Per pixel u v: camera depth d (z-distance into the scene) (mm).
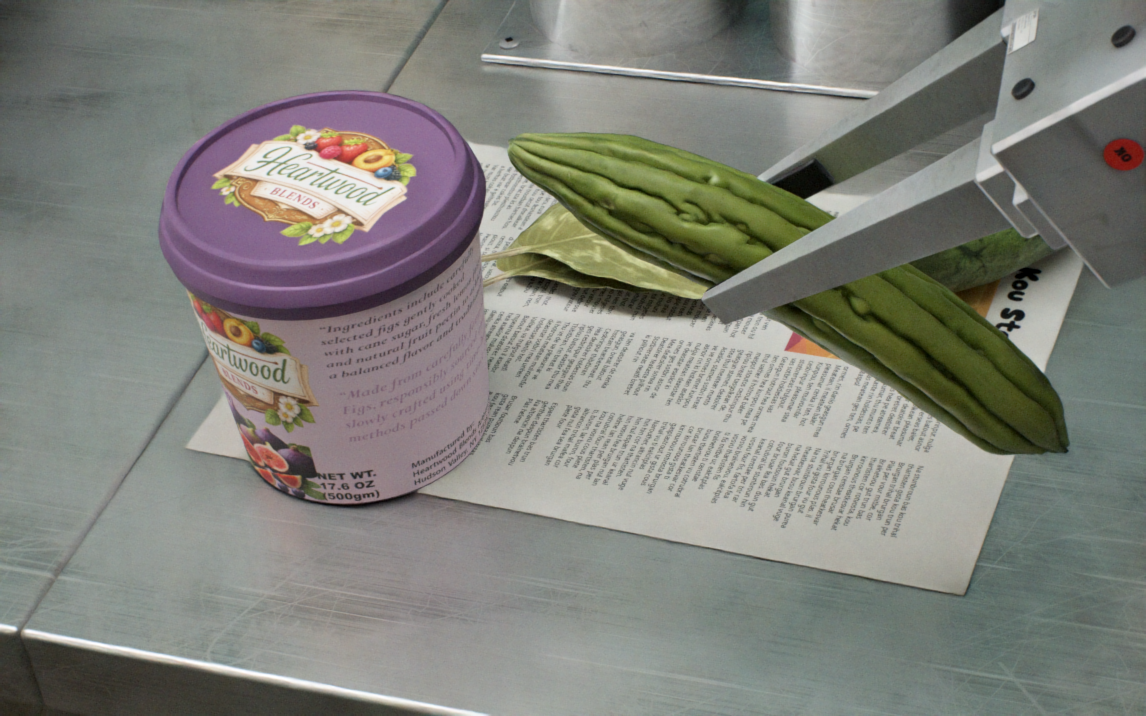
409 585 848
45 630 850
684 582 835
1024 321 921
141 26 1159
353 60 1115
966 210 633
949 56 682
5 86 1130
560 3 1082
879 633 807
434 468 882
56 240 1031
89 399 946
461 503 878
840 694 789
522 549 856
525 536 861
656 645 814
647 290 950
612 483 876
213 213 837
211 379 948
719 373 917
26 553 882
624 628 821
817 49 1052
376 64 1111
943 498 852
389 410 852
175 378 950
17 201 1056
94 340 975
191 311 982
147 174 1062
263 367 840
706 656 808
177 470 908
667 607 827
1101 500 844
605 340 939
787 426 890
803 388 905
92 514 895
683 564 842
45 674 861
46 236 1034
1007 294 935
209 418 928
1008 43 621
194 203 843
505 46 1101
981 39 675
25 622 857
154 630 844
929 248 647
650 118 1054
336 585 852
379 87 1096
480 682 809
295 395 845
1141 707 771
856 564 832
